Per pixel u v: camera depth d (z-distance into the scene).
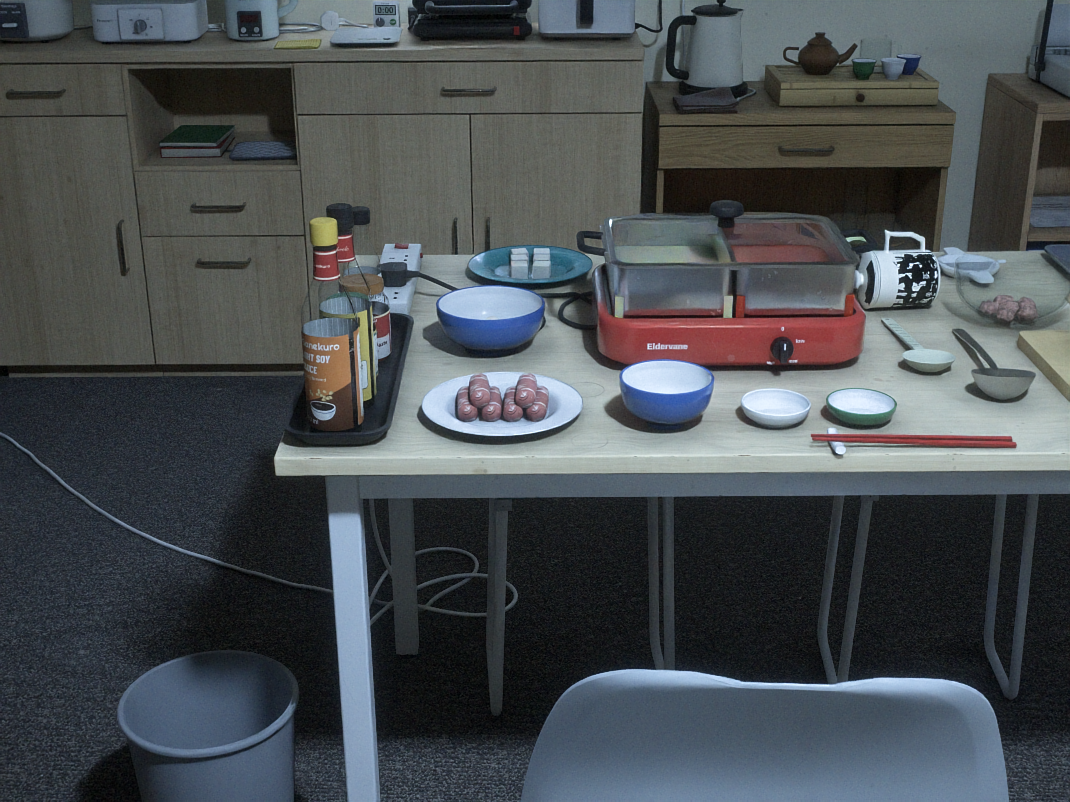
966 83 3.975
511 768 2.317
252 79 3.940
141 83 3.656
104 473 3.335
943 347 1.993
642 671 1.177
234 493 3.236
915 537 3.032
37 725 2.430
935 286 2.103
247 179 3.616
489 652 2.601
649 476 1.749
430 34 3.590
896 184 4.067
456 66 3.511
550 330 2.063
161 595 2.824
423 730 2.413
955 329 2.049
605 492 1.757
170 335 3.777
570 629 2.703
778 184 4.064
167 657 2.620
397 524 2.504
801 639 2.668
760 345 1.884
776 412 1.773
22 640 2.675
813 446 1.692
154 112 3.780
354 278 1.921
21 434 3.541
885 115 3.565
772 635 2.681
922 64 3.954
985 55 3.945
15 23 3.527
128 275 3.712
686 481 1.752
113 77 3.515
